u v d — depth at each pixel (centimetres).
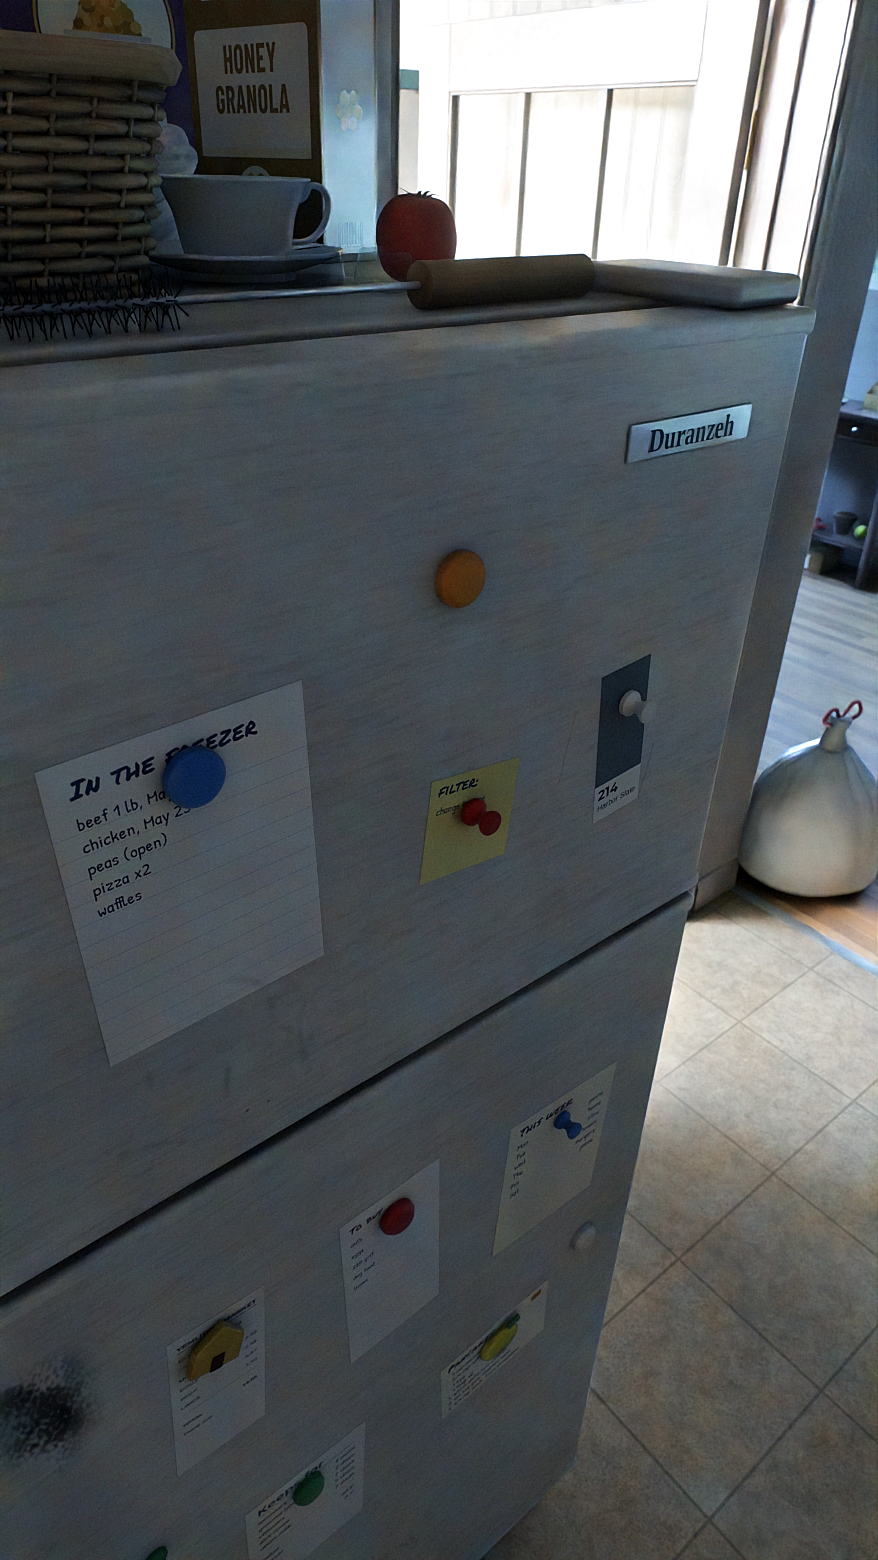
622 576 64.5
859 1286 185.3
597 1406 166.4
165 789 48.3
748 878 291.4
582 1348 126.5
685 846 86.0
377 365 46.2
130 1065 55.3
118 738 46.0
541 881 73.9
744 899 282.9
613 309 65.0
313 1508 95.5
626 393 57.5
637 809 78.2
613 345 55.1
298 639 50.1
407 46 264.0
